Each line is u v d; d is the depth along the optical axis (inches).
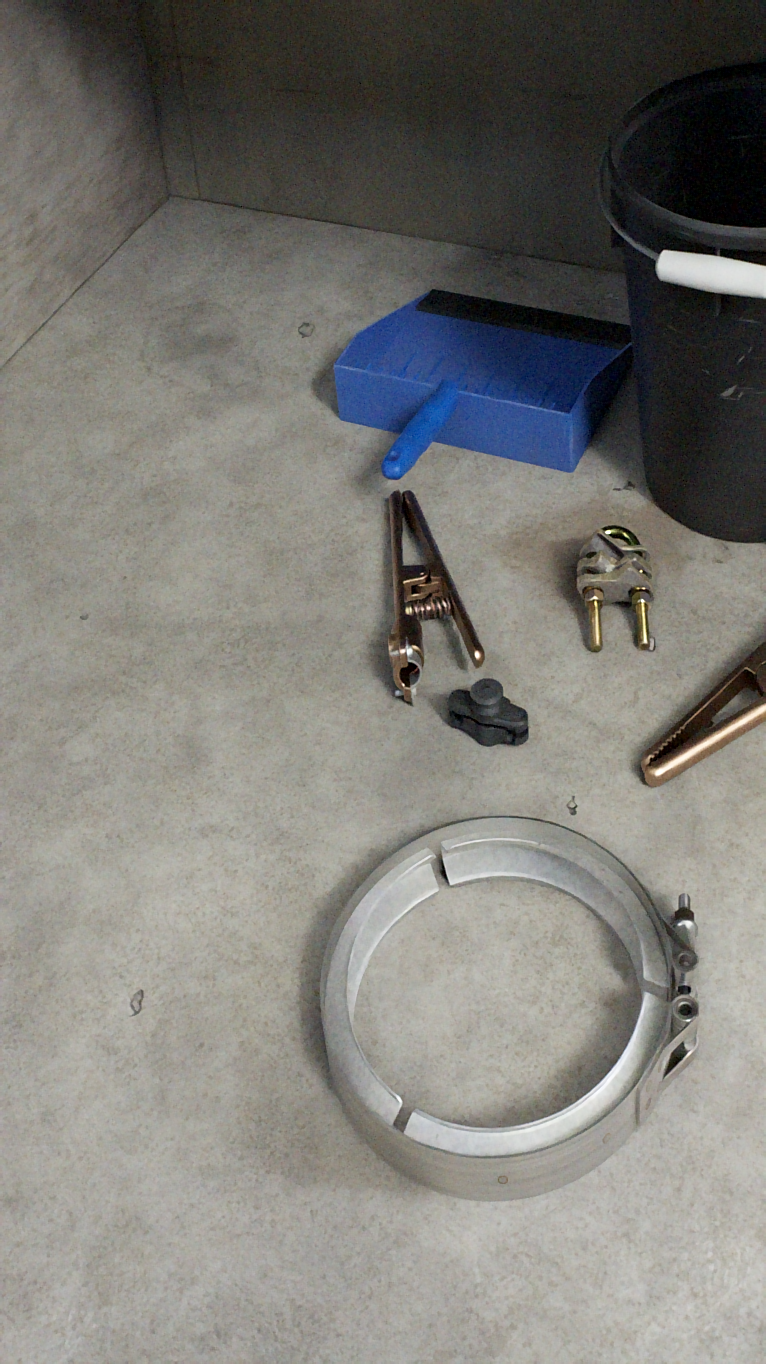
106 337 63.26
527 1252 34.41
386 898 41.15
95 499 55.64
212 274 65.88
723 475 48.77
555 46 58.84
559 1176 35.16
